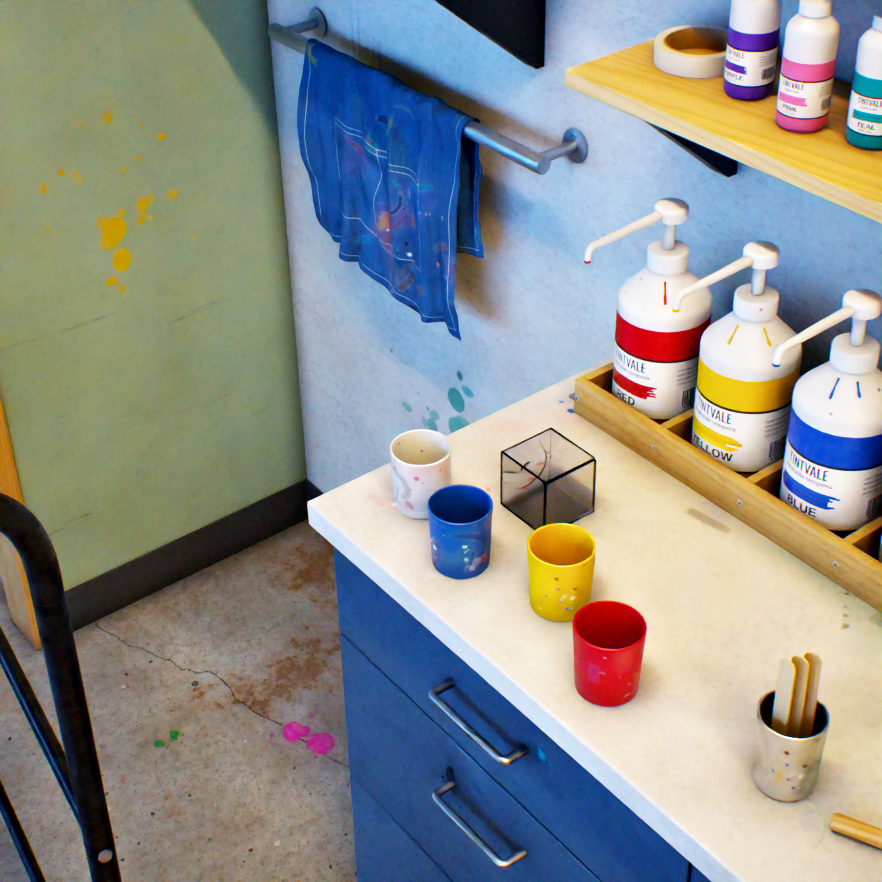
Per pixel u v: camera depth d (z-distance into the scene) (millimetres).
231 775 2659
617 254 2088
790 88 1541
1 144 2439
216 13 2569
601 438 1893
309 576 3080
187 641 2941
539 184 2174
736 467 1763
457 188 2189
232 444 3017
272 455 3095
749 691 1531
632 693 1521
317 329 2900
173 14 2521
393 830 2041
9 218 2505
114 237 2640
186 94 2603
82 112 2500
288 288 2927
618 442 1885
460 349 2506
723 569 1683
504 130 2196
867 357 1587
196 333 2841
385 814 2044
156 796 2629
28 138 2463
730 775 1444
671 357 1809
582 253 2150
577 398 1922
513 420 1933
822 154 1522
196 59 2584
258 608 3009
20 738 2755
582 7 1968
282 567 3107
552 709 1522
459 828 1777
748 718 1502
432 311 2350
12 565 2852
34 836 2571
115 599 3006
